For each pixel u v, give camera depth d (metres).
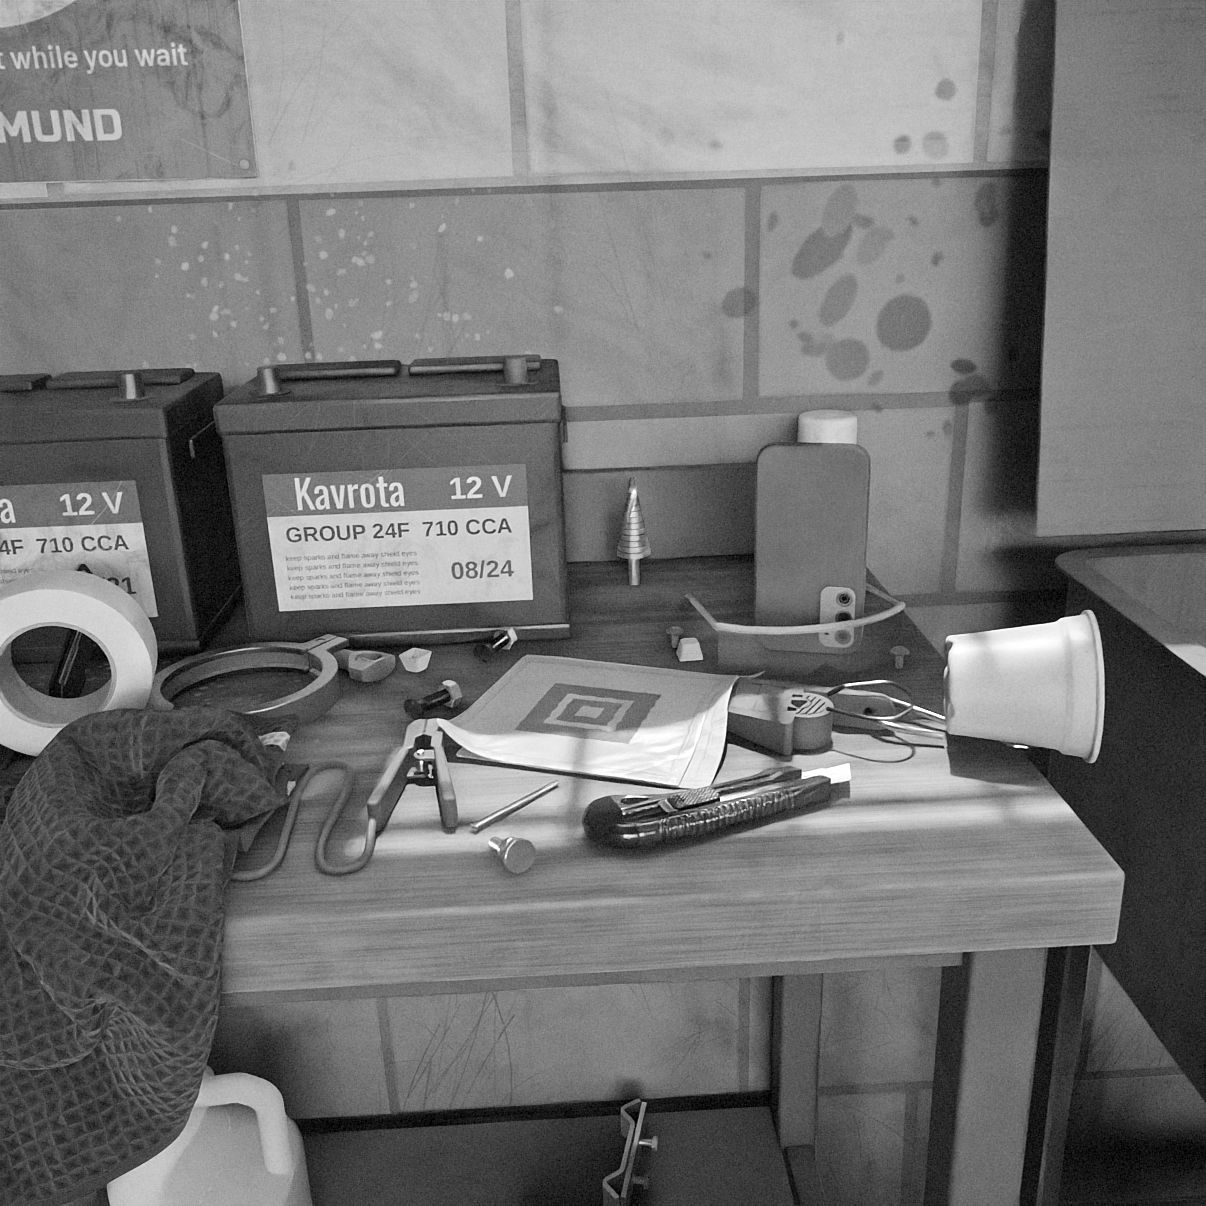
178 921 0.585
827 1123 1.420
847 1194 1.459
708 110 1.034
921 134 1.049
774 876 0.626
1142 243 0.957
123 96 1.005
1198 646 0.797
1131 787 0.885
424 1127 1.350
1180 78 0.933
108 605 0.760
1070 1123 1.436
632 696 0.838
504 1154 1.309
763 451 0.866
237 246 1.054
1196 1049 0.809
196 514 0.955
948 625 1.208
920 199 1.067
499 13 1.002
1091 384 0.979
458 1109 1.389
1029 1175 1.151
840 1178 1.450
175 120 1.013
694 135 1.041
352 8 0.995
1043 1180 1.128
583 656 0.921
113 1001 0.595
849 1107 1.413
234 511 0.912
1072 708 0.698
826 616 0.899
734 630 0.858
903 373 1.120
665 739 0.772
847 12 1.014
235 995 0.652
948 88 1.038
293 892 0.626
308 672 0.905
